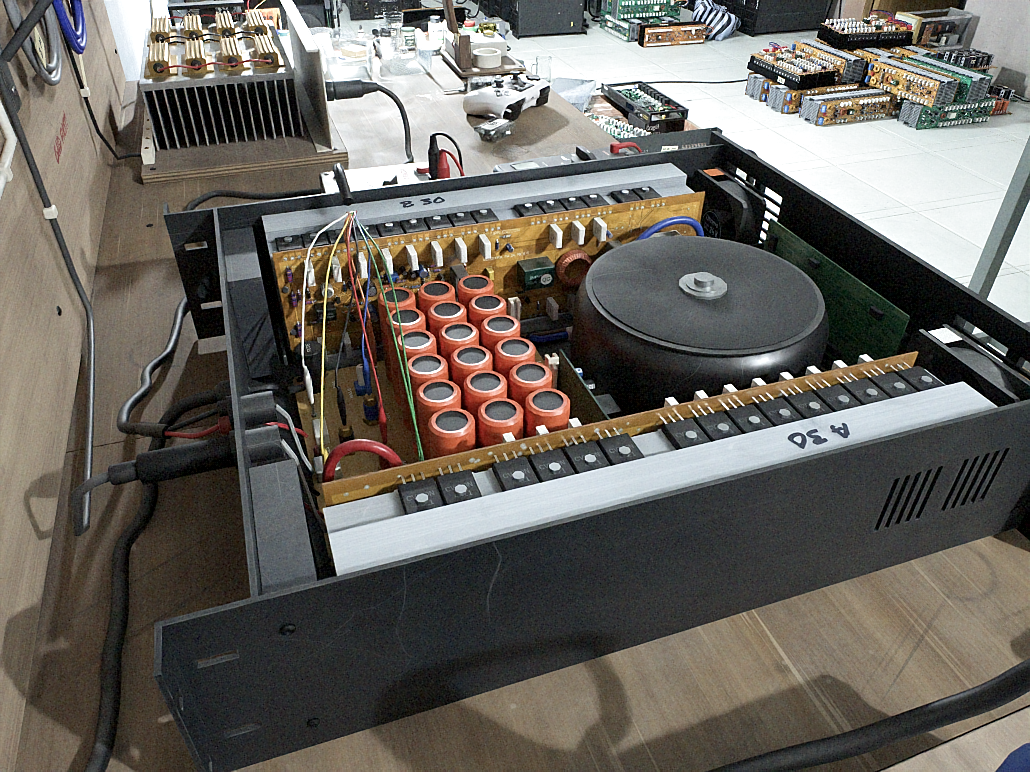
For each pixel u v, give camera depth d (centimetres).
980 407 50.0
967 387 51.7
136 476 47.5
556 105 138.0
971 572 55.4
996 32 428.4
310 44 108.7
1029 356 54.5
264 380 71.2
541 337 75.6
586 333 63.3
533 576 42.0
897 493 49.6
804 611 52.7
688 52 489.1
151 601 52.9
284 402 68.7
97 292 85.3
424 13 519.2
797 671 49.0
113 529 58.0
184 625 35.5
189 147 115.9
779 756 37.6
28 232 66.2
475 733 45.6
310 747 44.9
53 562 55.5
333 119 131.1
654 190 78.3
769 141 363.9
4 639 45.4
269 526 42.1
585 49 492.8
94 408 69.3
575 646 47.4
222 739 41.2
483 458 47.0
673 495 42.0
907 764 36.4
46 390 62.4
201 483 61.9
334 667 40.9
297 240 68.9
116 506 59.8
